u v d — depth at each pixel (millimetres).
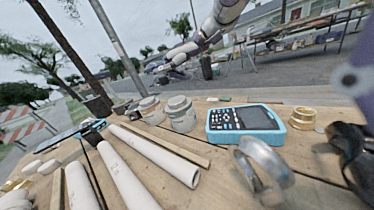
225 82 2565
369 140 127
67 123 3398
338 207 94
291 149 147
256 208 107
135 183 146
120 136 277
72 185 172
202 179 146
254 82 2073
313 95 1257
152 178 168
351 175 109
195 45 273
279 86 1663
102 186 181
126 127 341
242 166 119
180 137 235
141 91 2111
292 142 155
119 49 1761
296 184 114
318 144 143
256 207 108
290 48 2666
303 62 2264
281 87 1620
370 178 98
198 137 219
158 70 290
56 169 262
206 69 2897
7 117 2192
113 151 228
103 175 202
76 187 166
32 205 188
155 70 292
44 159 325
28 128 2345
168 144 211
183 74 352
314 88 1368
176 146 200
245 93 1787
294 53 3081
